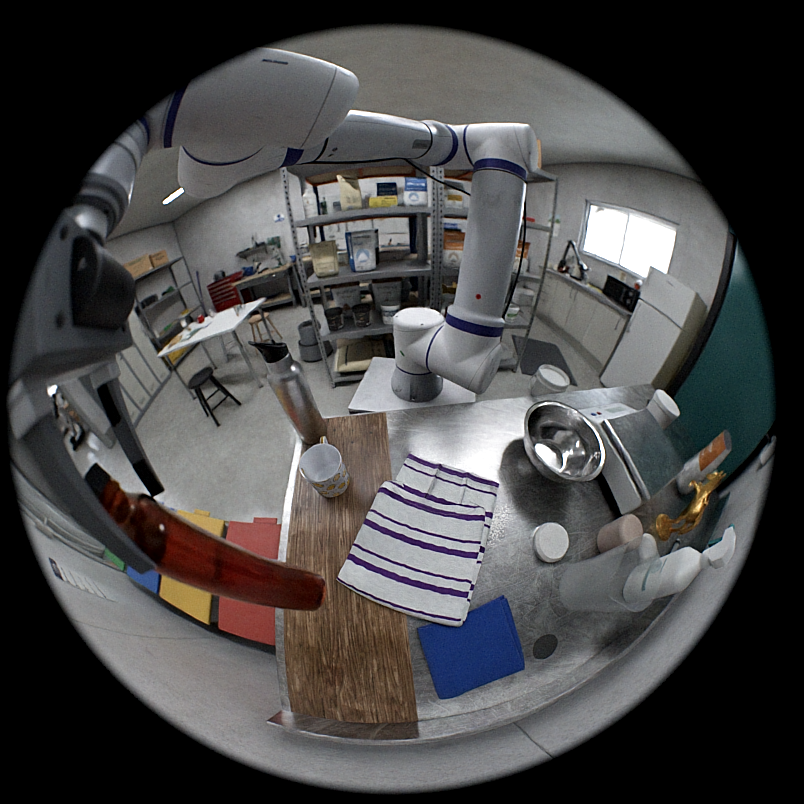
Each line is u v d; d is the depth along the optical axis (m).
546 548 0.290
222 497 1.242
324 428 0.511
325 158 0.187
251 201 2.449
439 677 0.163
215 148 0.054
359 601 0.276
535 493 0.384
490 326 0.469
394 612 0.262
